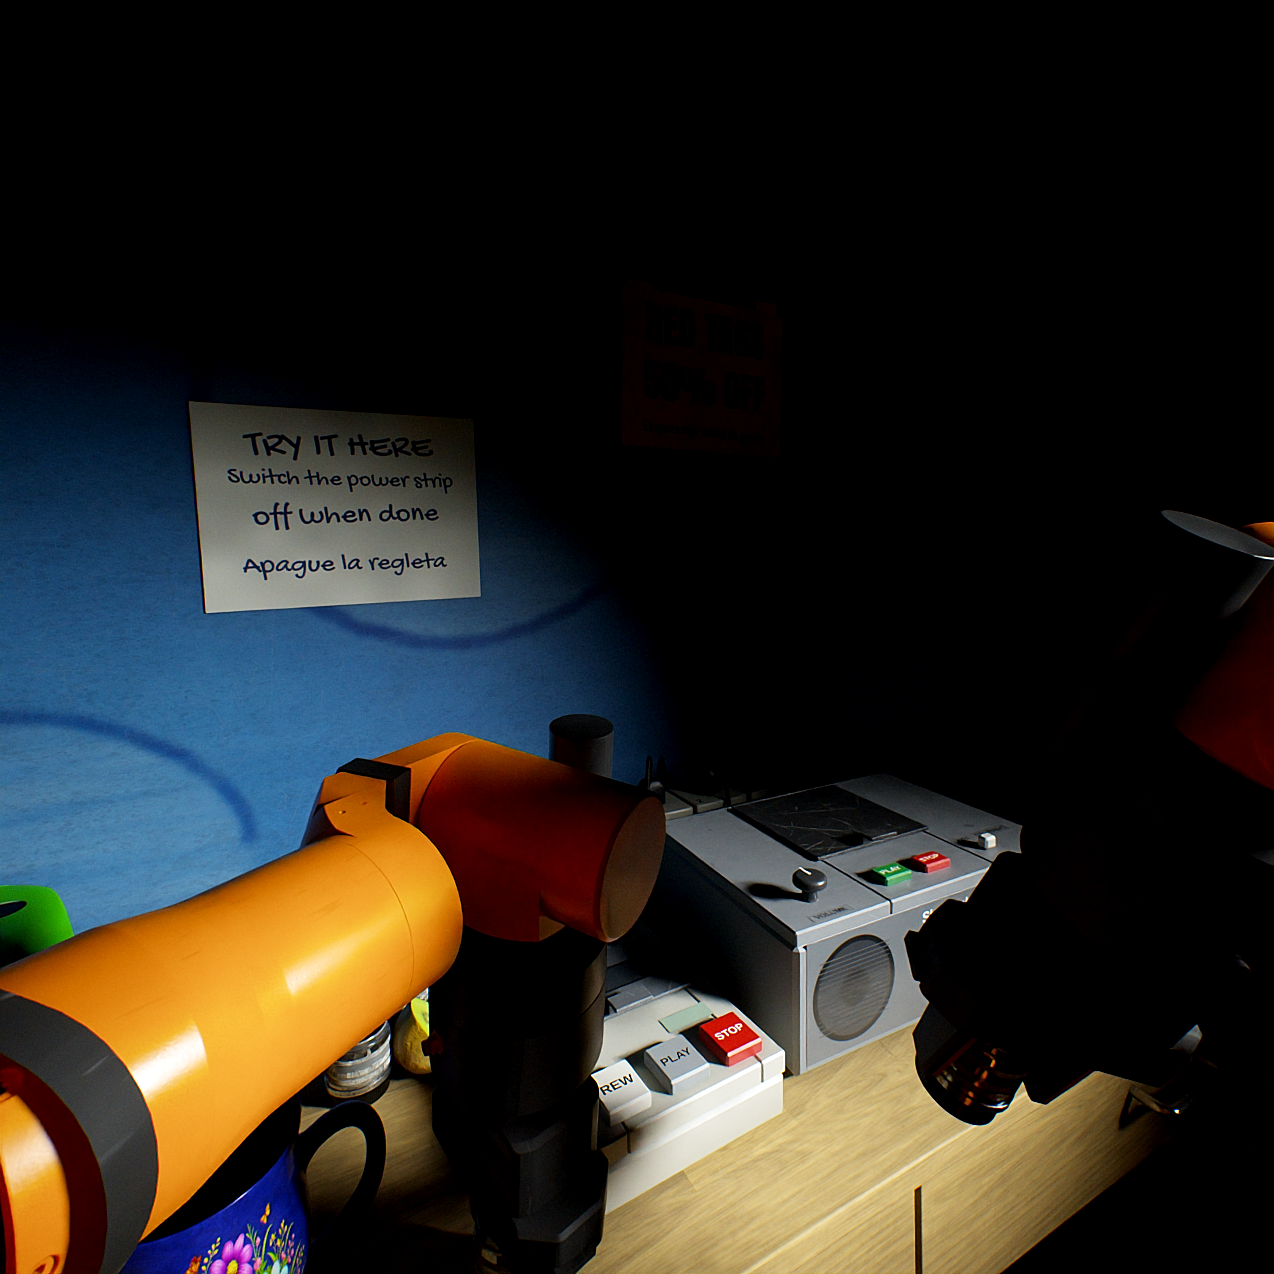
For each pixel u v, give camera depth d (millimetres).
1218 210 1696
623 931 313
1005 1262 584
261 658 796
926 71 1219
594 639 994
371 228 819
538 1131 337
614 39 945
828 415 1170
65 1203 148
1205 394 1738
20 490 689
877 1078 547
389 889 235
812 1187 459
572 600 974
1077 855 279
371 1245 430
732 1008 550
